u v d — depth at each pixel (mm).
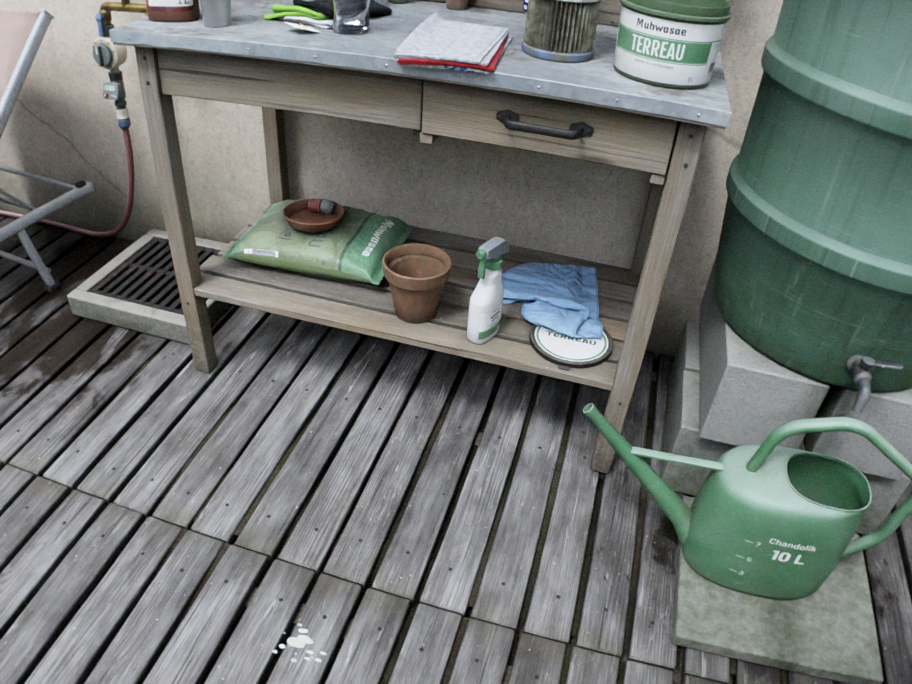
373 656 1191
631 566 1377
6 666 1100
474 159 1781
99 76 1937
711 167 1620
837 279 1095
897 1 862
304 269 1628
